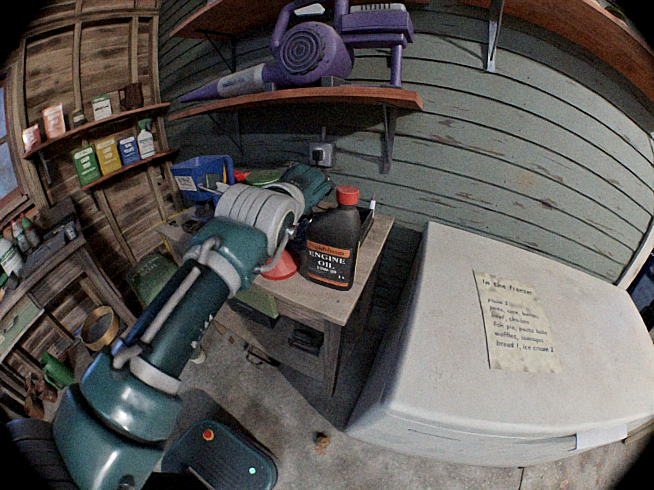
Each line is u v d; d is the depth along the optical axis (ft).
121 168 2.553
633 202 0.753
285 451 2.104
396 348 1.140
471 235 1.833
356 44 1.106
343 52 1.133
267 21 1.600
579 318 0.883
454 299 1.183
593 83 0.572
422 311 1.119
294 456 2.050
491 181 1.769
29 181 1.023
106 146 2.220
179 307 0.373
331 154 2.309
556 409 0.465
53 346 1.662
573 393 0.483
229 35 1.795
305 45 1.078
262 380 3.066
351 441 2.281
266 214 0.606
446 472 1.647
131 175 3.361
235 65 2.147
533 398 0.573
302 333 3.063
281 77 1.380
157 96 2.982
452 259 1.518
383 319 3.655
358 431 1.532
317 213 2.281
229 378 3.006
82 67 1.181
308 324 1.689
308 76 1.247
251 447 1.682
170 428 0.249
